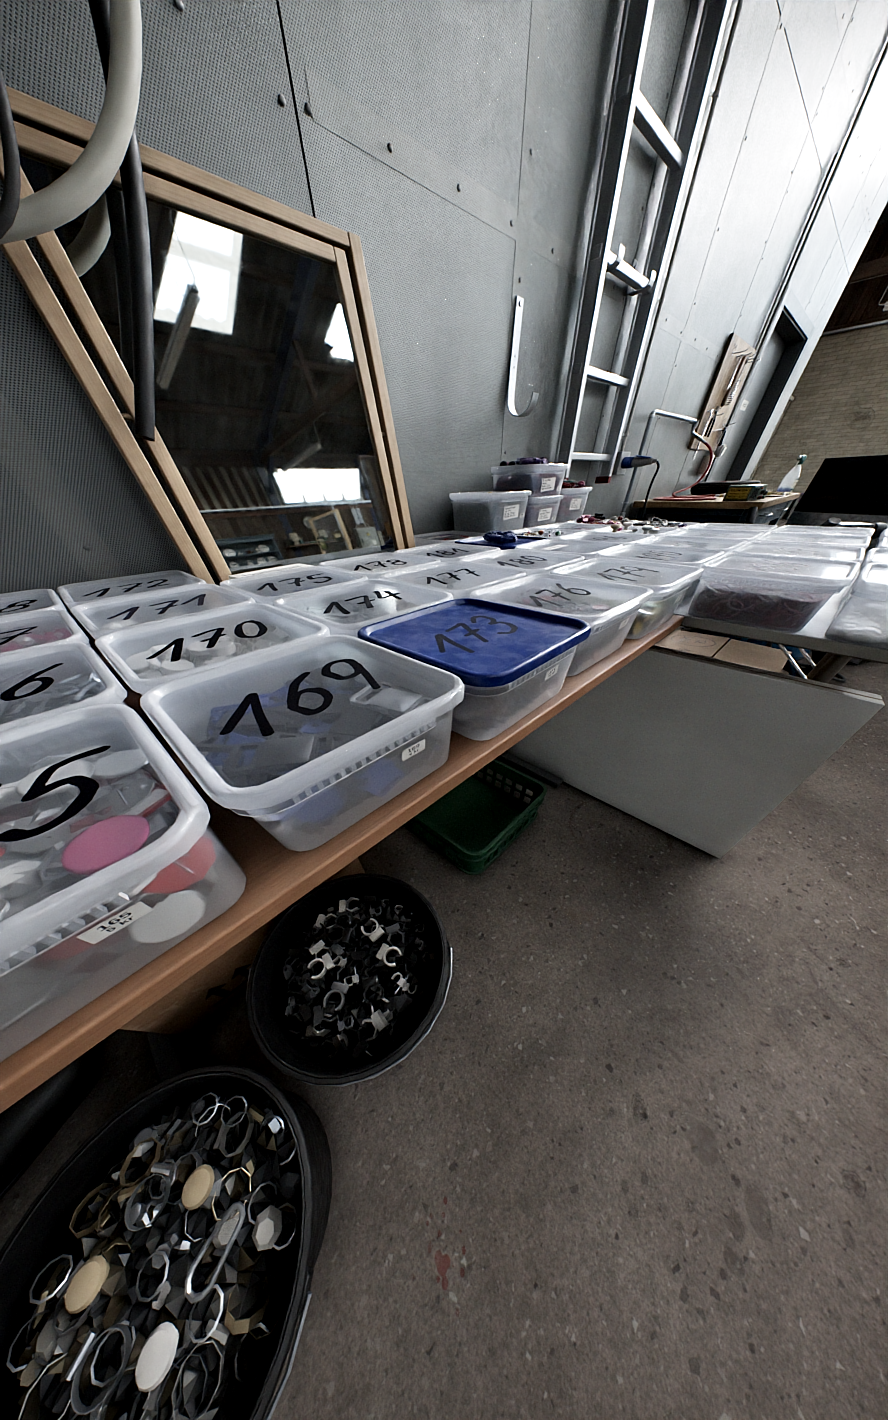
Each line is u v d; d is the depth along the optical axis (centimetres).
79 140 46.8
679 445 214.1
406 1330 41.4
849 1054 59.9
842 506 166.2
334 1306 42.7
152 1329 33.6
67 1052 18.1
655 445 194.5
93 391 55.1
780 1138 52.6
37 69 43.9
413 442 100.5
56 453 59.4
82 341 55.7
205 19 49.5
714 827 87.9
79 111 46.8
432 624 42.6
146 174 51.0
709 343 179.6
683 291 146.3
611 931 77.2
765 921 78.0
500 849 91.8
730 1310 41.9
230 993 66.2
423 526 117.2
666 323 149.1
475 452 116.5
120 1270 36.1
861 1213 47.1
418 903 65.9
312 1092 57.9
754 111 123.9
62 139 46.5
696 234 134.9
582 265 108.6
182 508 67.5
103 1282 34.8
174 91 50.6
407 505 99.3
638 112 92.0
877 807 103.5
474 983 69.9
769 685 70.7
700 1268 44.1
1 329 50.7
